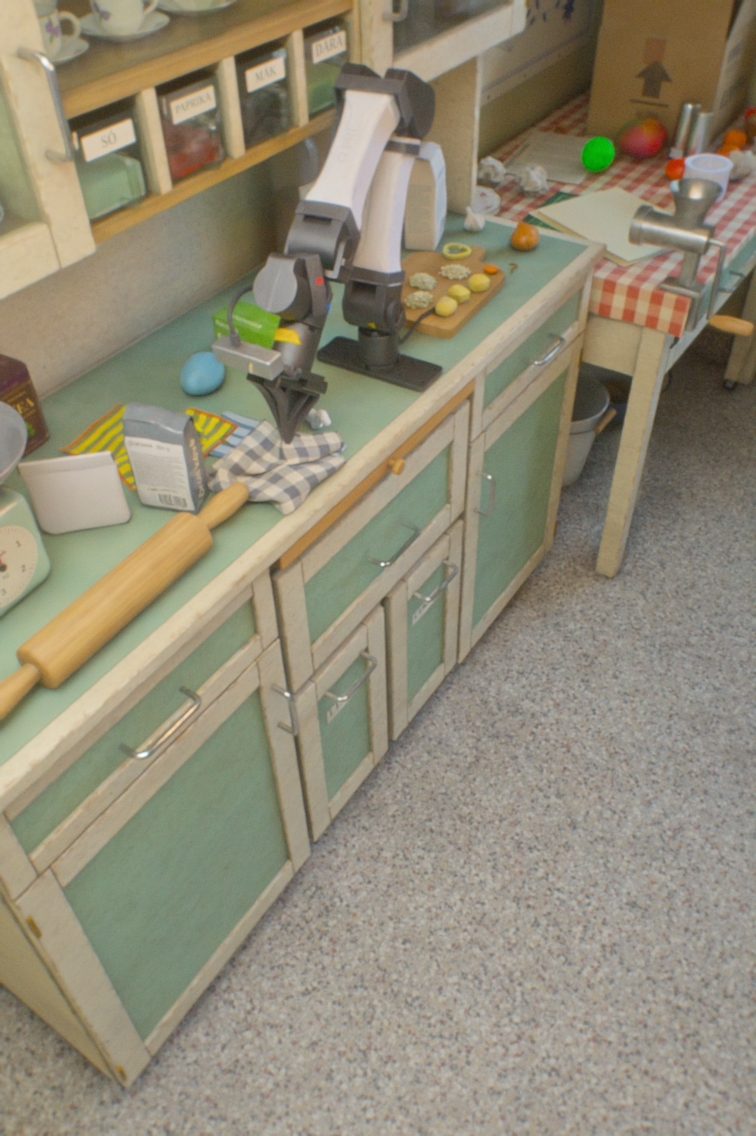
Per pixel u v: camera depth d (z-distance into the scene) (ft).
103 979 4.023
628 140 7.348
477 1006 5.149
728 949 5.359
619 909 5.539
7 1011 5.187
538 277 5.437
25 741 3.083
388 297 4.352
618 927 5.460
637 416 6.520
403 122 3.953
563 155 7.549
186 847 4.251
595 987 5.214
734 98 7.766
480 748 6.393
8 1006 5.206
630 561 7.734
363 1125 4.741
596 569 7.616
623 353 6.347
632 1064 4.927
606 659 6.958
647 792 6.117
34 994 4.465
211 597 3.568
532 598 7.441
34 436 4.240
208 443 4.273
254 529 3.846
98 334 4.783
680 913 5.516
